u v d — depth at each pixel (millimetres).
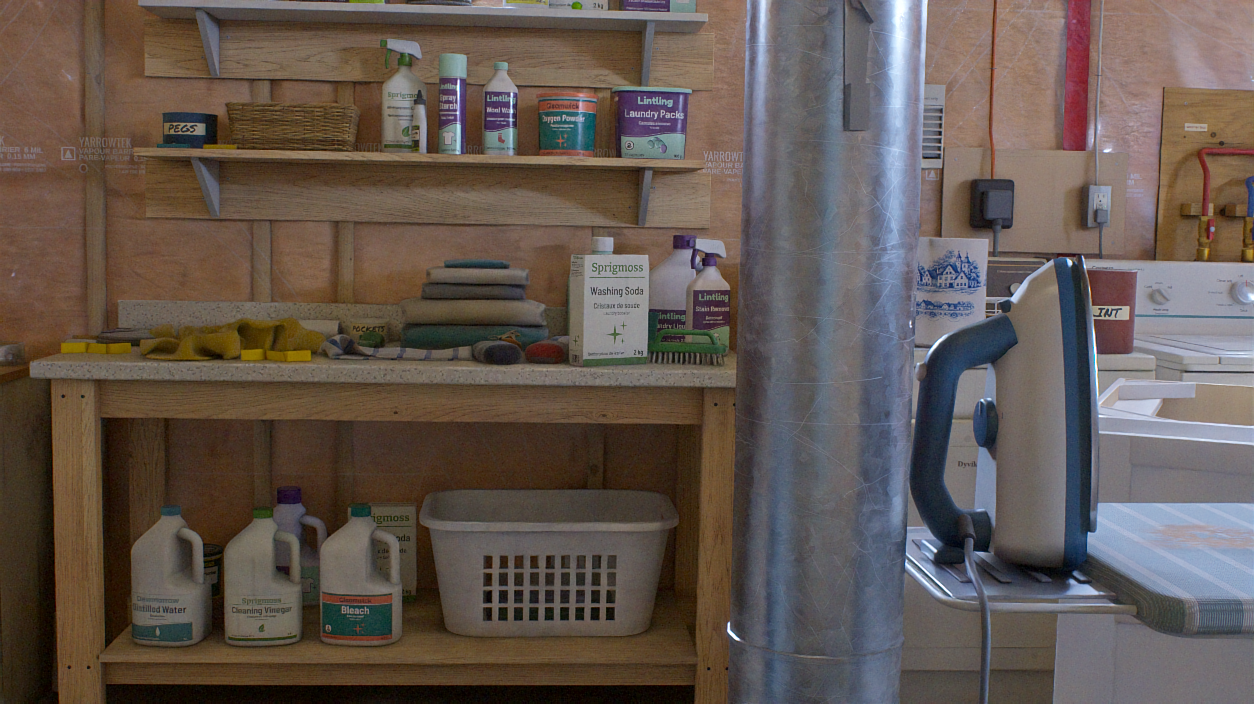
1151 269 3265
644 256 2915
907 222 939
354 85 3343
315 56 3297
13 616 3037
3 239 3320
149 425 3326
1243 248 3511
